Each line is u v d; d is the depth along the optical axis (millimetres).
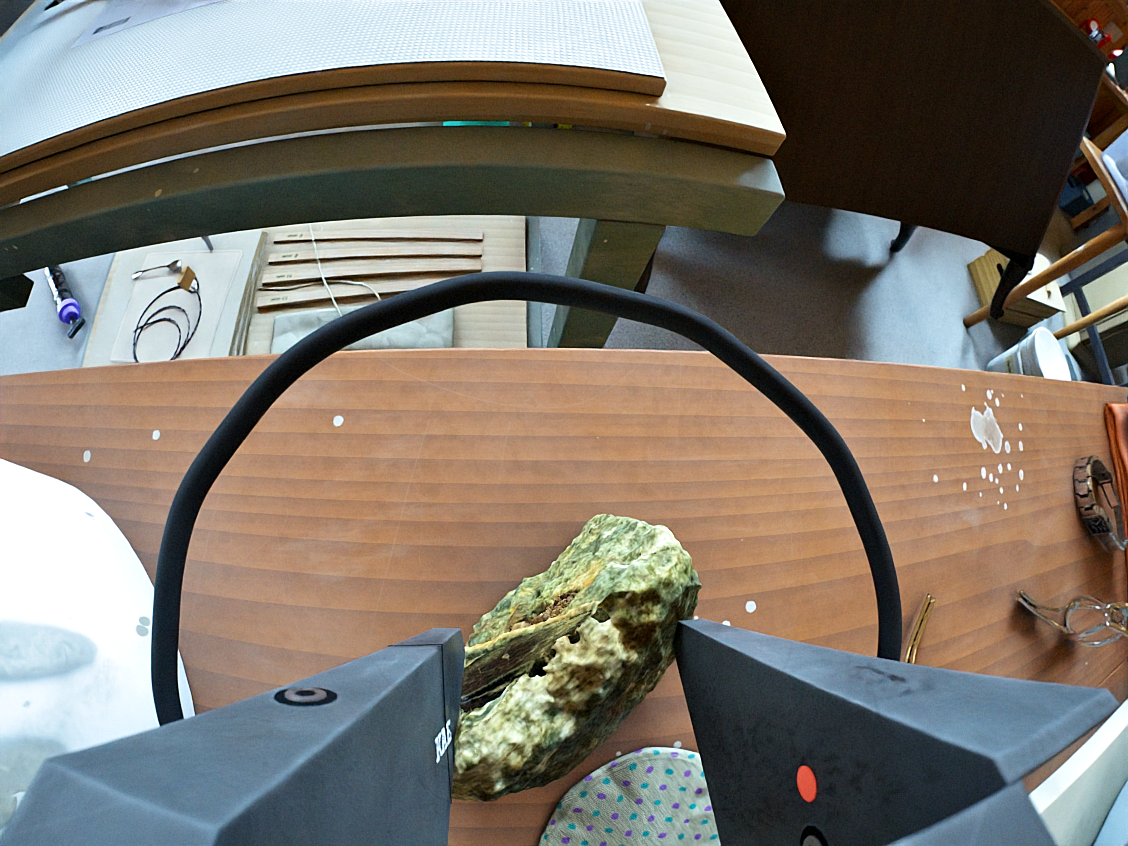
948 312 1374
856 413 194
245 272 777
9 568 65
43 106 139
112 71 151
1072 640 164
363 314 86
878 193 744
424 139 195
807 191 729
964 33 513
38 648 63
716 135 215
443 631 104
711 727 83
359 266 843
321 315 789
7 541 68
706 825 136
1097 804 140
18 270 173
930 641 172
